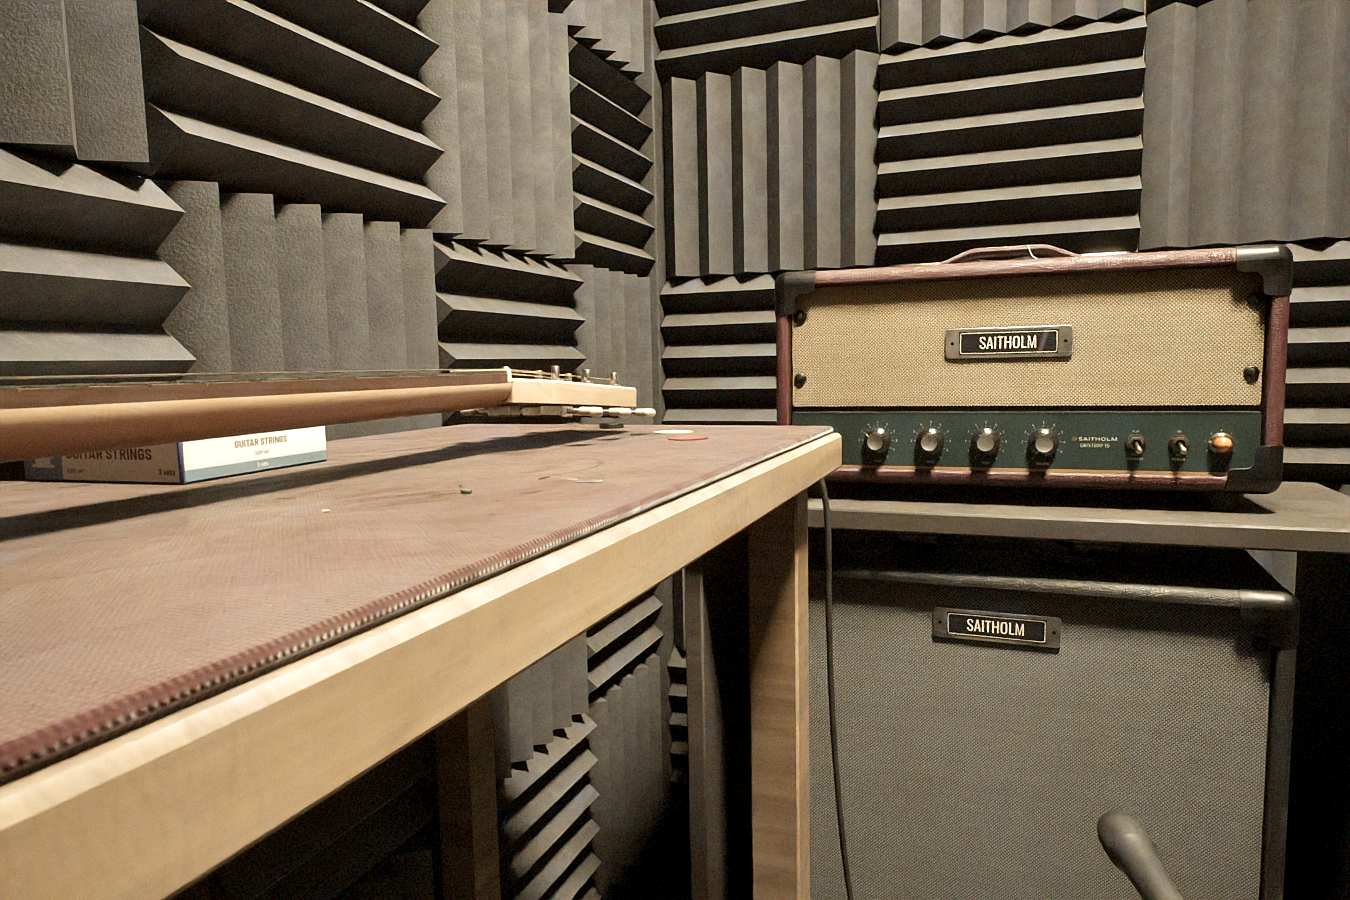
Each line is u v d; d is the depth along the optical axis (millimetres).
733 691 1013
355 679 187
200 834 151
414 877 819
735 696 1021
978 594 803
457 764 803
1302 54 1024
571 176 1059
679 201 1298
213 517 326
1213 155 1050
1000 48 1116
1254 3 1034
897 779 851
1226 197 1053
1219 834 745
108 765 137
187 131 566
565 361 1058
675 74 1296
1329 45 996
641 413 658
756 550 676
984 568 810
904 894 860
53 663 164
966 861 833
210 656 166
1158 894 588
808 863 723
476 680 229
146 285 543
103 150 534
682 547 373
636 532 326
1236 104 1047
